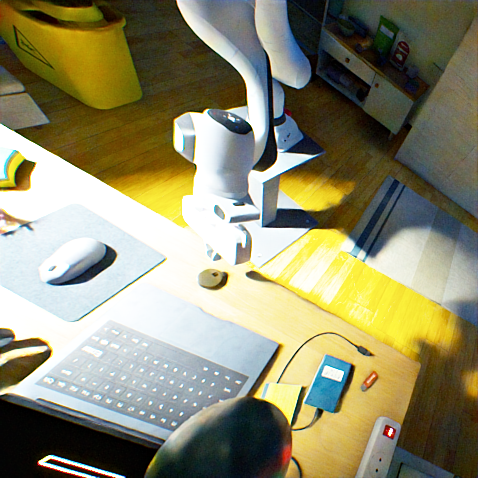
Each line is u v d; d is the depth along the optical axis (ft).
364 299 5.080
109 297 1.676
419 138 6.810
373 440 1.923
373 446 1.883
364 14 6.934
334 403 1.962
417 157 7.241
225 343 1.823
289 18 8.621
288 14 8.709
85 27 3.533
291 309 2.173
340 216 5.757
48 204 1.757
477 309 6.376
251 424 0.850
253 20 1.514
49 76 4.081
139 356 1.591
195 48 6.069
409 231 6.538
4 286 1.490
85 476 1.100
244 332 1.907
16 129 3.745
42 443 1.144
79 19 3.516
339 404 2.011
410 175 7.690
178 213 4.233
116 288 1.712
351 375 2.151
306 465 1.750
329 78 7.321
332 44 6.470
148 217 1.998
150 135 4.616
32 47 3.705
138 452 1.332
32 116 3.661
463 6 6.150
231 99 5.860
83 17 3.532
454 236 7.291
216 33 1.407
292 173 5.692
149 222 1.985
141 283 1.761
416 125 6.584
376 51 6.869
